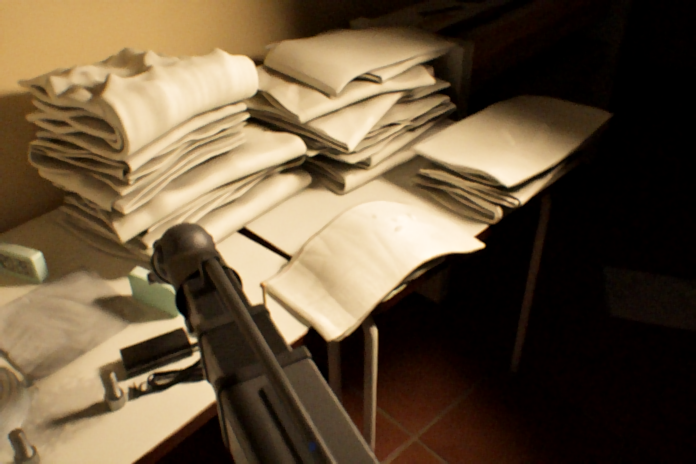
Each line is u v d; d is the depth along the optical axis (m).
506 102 1.631
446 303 2.252
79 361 1.021
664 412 1.835
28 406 0.915
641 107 3.720
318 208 1.410
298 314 1.114
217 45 1.641
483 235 1.343
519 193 1.340
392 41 1.589
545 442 1.753
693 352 2.041
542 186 1.388
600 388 1.915
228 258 1.255
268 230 1.337
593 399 1.880
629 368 1.983
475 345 2.078
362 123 1.397
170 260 0.769
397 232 1.187
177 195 1.182
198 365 1.005
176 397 0.957
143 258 1.230
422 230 1.225
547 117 1.546
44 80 1.146
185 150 1.216
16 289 1.177
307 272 1.177
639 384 1.927
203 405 0.944
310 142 1.413
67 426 0.912
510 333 2.121
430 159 1.443
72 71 1.132
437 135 1.492
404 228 1.202
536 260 1.695
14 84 1.276
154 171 1.160
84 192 1.175
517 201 1.315
